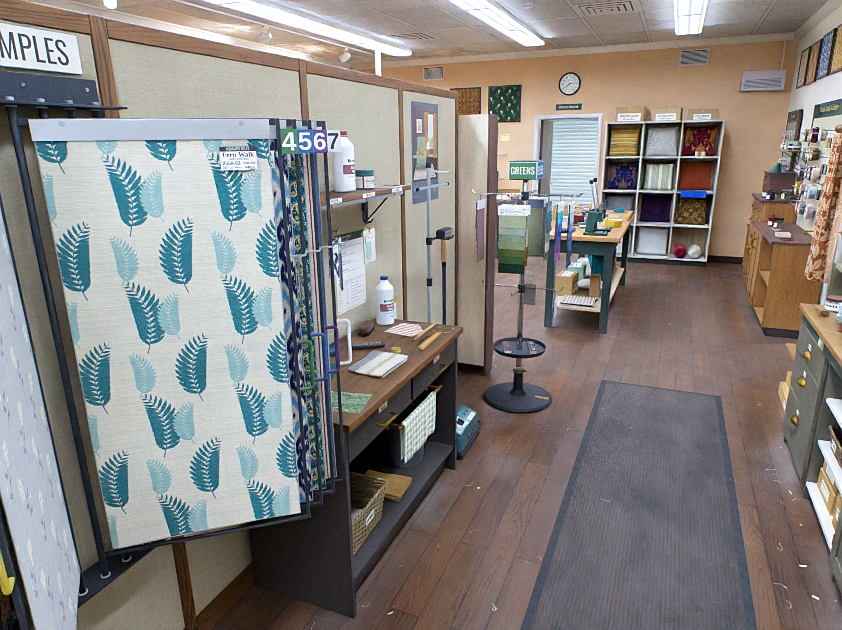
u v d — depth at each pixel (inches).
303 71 91.63
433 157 144.28
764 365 180.19
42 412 52.91
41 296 56.89
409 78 372.35
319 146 61.98
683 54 309.82
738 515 108.63
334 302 69.15
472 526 106.57
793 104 285.73
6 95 51.93
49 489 50.88
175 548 76.56
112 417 58.89
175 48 68.45
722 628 83.44
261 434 64.17
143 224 55.01
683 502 112.48
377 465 115.92
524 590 91.24
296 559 87.63
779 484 118.26
